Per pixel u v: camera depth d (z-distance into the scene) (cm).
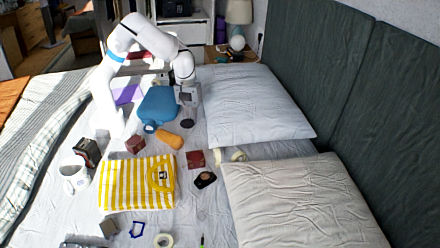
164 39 73.1
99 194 67.4
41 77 125.5
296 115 92.5
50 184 72.8
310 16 89.6
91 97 119.7
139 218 65.7
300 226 50.6
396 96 53.0
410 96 48.3
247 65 124.5
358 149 70.0
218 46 187.8
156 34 71.7
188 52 81.7
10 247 51.8
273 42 130.0
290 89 116.5
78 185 69.4
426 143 43.8
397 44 50.7
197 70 128.4
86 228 61.3
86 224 62.4
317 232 48.8
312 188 60.3
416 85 46.1
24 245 53.4
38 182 72.8
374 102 61.7
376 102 60.8
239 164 73.2
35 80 122.8
